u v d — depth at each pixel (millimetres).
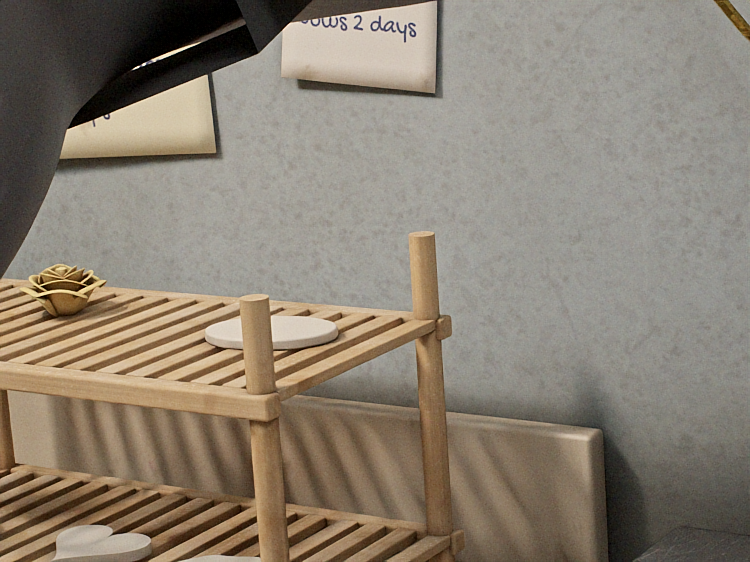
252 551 1076
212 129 1182
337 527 1104
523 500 1100
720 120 1010
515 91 1070
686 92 1017
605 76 1039
